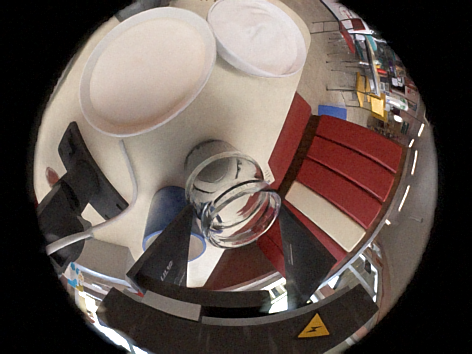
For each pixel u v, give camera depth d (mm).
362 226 332
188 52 64
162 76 68
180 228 75
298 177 656
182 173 176
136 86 61
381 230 2852
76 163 69
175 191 163
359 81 620
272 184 690
